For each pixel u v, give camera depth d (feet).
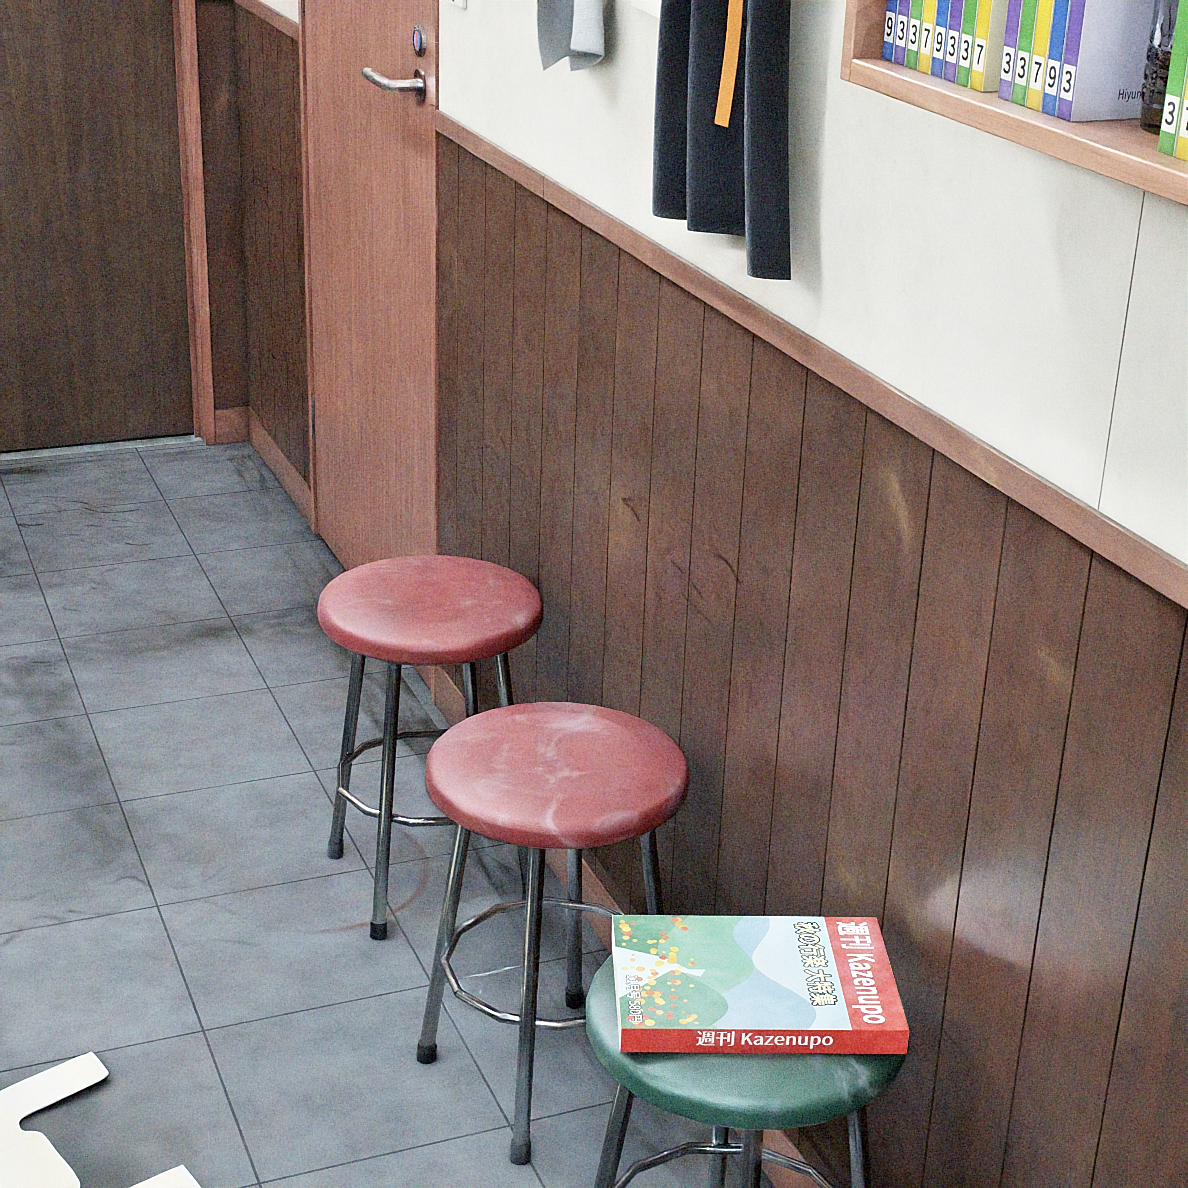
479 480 9.801
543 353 8.744
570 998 8.471
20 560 12.586
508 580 8.912
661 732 7.692
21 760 10.275
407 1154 7.616
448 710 10.755
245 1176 7.475
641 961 6.105
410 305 10.516
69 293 14.001
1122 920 5.234
